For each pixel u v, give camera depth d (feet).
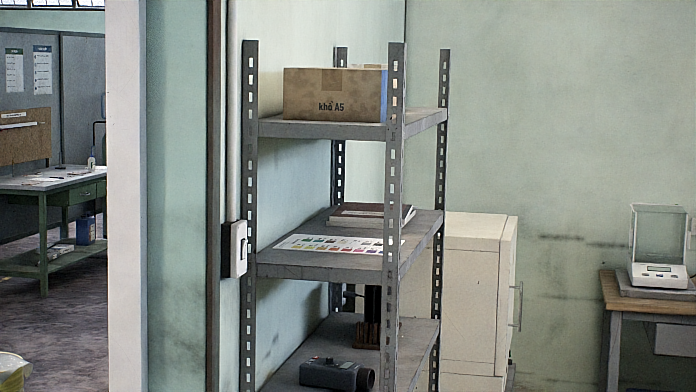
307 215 9.487
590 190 14.542
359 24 11.487
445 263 10.739
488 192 14.848
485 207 14.885
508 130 14.672
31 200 24.940
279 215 8.509
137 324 6.795
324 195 10.153
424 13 14.704
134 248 6.728
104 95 30.812
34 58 26.585
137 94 6.583
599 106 14.366
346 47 10.285
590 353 14.844
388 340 9.470
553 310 14.875
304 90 7.548
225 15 6.887
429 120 8.698
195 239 6.757
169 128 6.693
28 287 24.852
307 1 9.087
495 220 11.813
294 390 8.104
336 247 8.097
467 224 11.476
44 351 19.558
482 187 14.856
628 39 14.168
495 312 10.696
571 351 14.898
